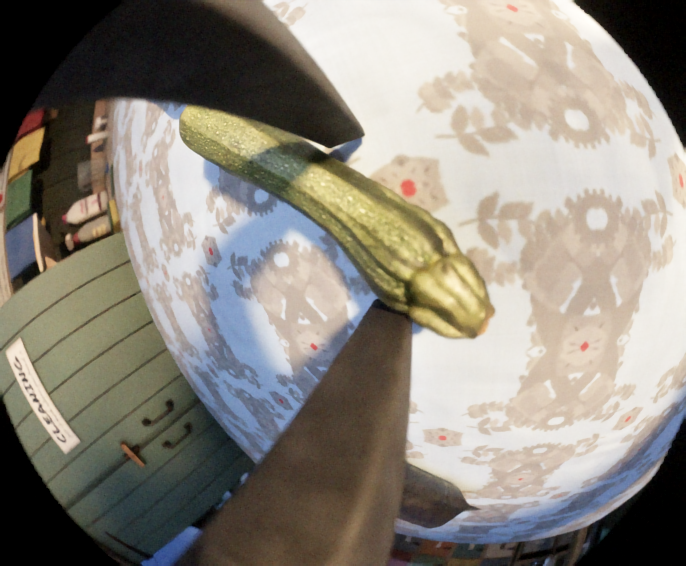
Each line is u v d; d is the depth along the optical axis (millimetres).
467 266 60
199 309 231
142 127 180
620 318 53
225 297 187
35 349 151
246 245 146
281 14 65
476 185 74
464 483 148
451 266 59
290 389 196
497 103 55
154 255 264
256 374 219
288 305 148
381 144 84
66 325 268
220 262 170
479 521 180
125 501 218
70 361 260
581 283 63
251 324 181
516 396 96
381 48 63
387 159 86
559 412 83
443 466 148
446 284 59
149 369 480
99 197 513
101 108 409
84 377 290
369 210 72
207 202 152
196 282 209
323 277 126
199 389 445
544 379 84
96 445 243
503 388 98
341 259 116
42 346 178
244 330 192
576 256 61
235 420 386
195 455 525
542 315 77
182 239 194
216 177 137
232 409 350
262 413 270
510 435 106
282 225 125
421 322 68
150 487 333
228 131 77
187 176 155
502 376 97
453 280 58
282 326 161
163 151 165
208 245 171
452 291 58
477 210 78
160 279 283
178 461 464
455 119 66
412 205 73
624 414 51
